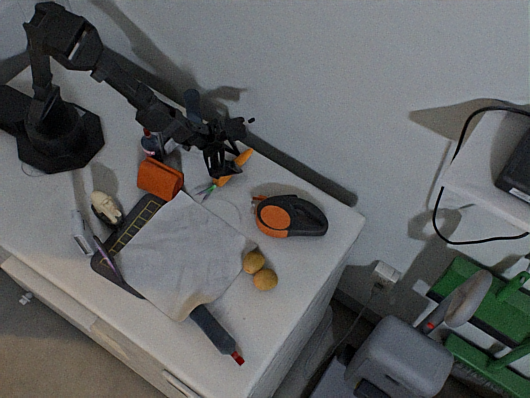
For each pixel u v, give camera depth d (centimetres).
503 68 95.0
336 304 216.4
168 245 133.3
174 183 133.3
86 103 152.6
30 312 211.8
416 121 116.1
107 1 153.1
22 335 207.8
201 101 163.1
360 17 104.4
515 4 85.9
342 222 138.2
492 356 175.4
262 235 135.8
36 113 130.2
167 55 155.2
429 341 144.8
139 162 144.5
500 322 145.7
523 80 94.6
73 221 122.3
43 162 142.3
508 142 96.0
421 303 176.8
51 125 137.0
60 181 141.1
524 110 98.9
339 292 210.1
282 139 152.1
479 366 169.9
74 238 134.0
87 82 156.0
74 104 151.0
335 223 138.0
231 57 137.8
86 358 204.5
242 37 129.4
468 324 169.0
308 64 122.6
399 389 150.0
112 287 128.6
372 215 154.1
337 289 209.0
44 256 131.7
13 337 207.4
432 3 93.6
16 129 145.6
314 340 209.6
